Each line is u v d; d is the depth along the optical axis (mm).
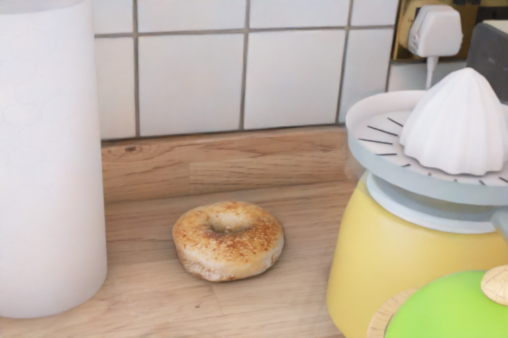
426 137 433
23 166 443
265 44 634
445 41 660
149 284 545
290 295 543
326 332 506
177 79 624
